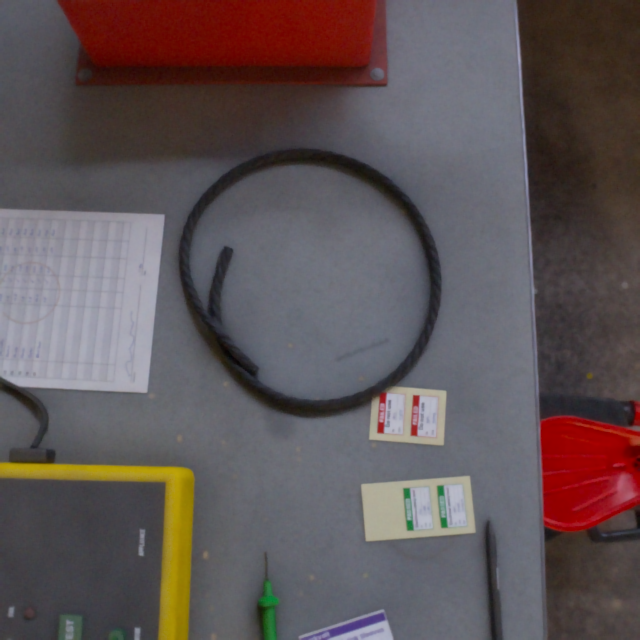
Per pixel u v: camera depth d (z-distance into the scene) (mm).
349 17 772
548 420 1282
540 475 775
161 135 865
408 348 806
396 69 878
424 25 890
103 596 665
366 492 774
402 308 816
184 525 708
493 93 869
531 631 742
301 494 776
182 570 699
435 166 851
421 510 768
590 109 1835
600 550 1611
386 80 871
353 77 872
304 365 804
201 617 751
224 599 754
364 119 865
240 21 782
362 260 828
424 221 826
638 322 1718
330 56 849
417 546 762
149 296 822
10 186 855
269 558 762
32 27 900
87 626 659
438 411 790
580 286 1739
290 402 785
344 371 802
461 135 858
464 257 827
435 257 815
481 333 808
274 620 737
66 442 791
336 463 782
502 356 803
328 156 844
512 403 792
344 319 814
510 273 822
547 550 1614
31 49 893
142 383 802
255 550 764
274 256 831
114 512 681
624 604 1586
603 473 1278
